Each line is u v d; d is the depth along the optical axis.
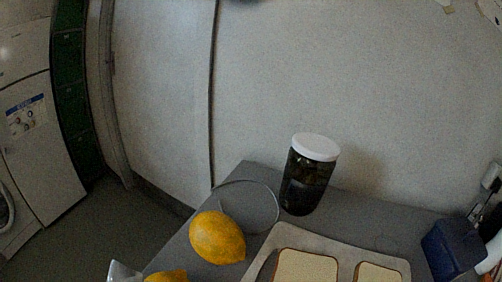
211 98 0.455
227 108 0.450
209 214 0.218
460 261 0.099
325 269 0.193
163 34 0.501
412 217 0.304
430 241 0.197
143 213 0.967
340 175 0.411
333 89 0.335
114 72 0.707
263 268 0.213
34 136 0.373
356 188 0.408
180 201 0.925
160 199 1.049
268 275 0.203
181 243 0.227
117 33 0.586
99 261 0.532
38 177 0.413
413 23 0.195
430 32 0.182
